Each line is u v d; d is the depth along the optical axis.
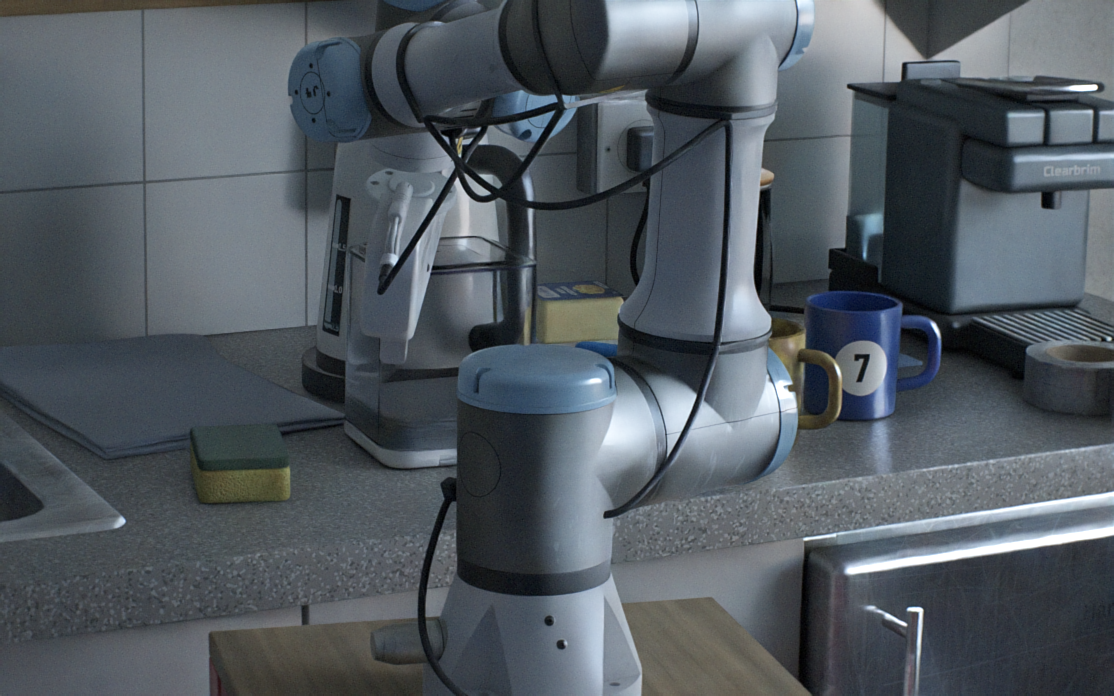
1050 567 2.161
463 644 1.605
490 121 1.614
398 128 1.705
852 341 2.202
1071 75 2.839
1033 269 2.468
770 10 1.604
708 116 1.605
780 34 1.614
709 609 1.825
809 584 2.111
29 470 2.040
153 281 2.446
